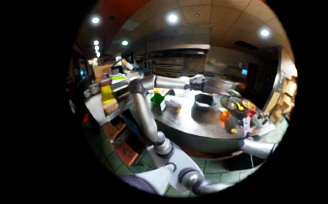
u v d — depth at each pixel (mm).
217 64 2645
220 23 867
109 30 458
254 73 2261
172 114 578
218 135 326
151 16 788
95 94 432
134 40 1953
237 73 2560
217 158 399
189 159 212
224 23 810
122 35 1173
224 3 304
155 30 1492
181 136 469
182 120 511
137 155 259
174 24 1237
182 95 911
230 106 616
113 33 643
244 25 530
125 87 546
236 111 550
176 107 678
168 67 2658
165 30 1501
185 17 924
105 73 644
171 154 236
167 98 723
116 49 2327
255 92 2201
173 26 1343
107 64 730
